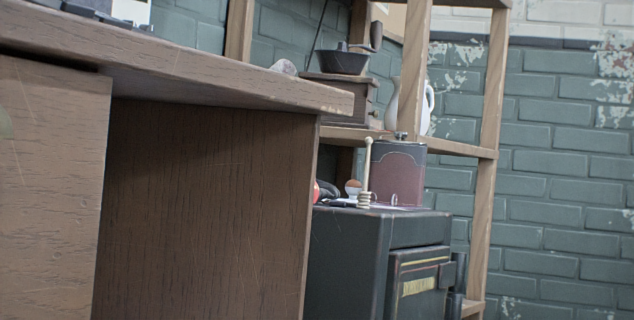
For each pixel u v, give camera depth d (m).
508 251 4.260
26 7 1.090
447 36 4.335
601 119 4.190
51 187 1.197
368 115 2.867
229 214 2.005
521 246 4.248
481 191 3.492
